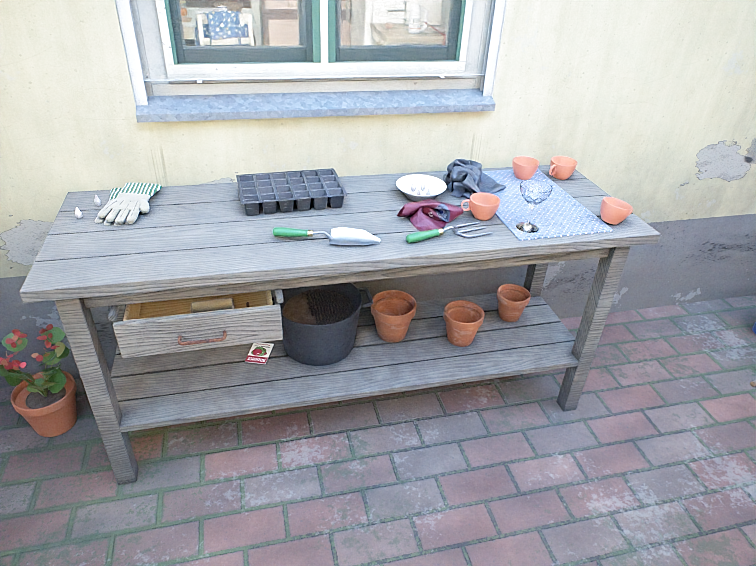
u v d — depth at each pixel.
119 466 1.828
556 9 1.908
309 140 1.955
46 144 1.762
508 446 2.082
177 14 1.688
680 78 2.168
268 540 1.737
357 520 1.807
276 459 1.989
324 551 1.716
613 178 2.356
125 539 1.720
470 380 2.006
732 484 1.986
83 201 1.774
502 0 1.856
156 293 1.533
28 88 1.665
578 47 2.001
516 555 1.732
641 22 2.005
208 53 1.766
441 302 2.365
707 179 2.480
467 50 1.964
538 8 1.891
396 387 1.938
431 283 2.435
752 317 2.829
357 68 1.891
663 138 2.304
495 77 1.991
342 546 1.732
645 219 2.523
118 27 1.634
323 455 2.012
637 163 2.342
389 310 2.188
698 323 2.767
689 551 1.768
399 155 2.067
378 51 1.913
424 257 1.596
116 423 1.726
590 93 2.112
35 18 1.575
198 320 1.547
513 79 2.009
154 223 1.677
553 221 1.793
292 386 1.919
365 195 1.900
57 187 1.842
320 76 1.877
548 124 2.143
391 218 1.770
